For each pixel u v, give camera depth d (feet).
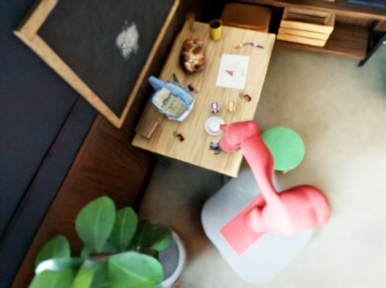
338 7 4.565
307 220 1.529
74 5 2.157
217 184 5.100
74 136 2.674
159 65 4.264
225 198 4.028
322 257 4.367
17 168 2.091
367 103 5.318
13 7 1.703
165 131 3.828
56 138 2.406
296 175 4.955
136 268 1.779
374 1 4.493
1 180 1.975
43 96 2.149
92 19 2.411
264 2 4.922
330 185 4.798
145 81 3.918
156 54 4.037
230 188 4.077
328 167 4.929
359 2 4.439
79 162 2.843
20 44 1.825
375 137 5.025
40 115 2.172
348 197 4.674
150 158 5.060
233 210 3.942
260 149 2.063
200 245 4.710
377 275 4.156
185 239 4.786
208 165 3.532
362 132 5.099
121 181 4.055
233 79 4.010
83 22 2.311
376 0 4.496
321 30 5.184
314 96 5.546
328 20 5.599
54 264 1.510
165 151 3.702
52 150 2.396
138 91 3.783
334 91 5.526
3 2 1.631
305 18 5.791
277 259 3.605
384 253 4.260
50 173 2.478
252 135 2.243
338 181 4.806
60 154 2.542
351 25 5.663
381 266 4.195
